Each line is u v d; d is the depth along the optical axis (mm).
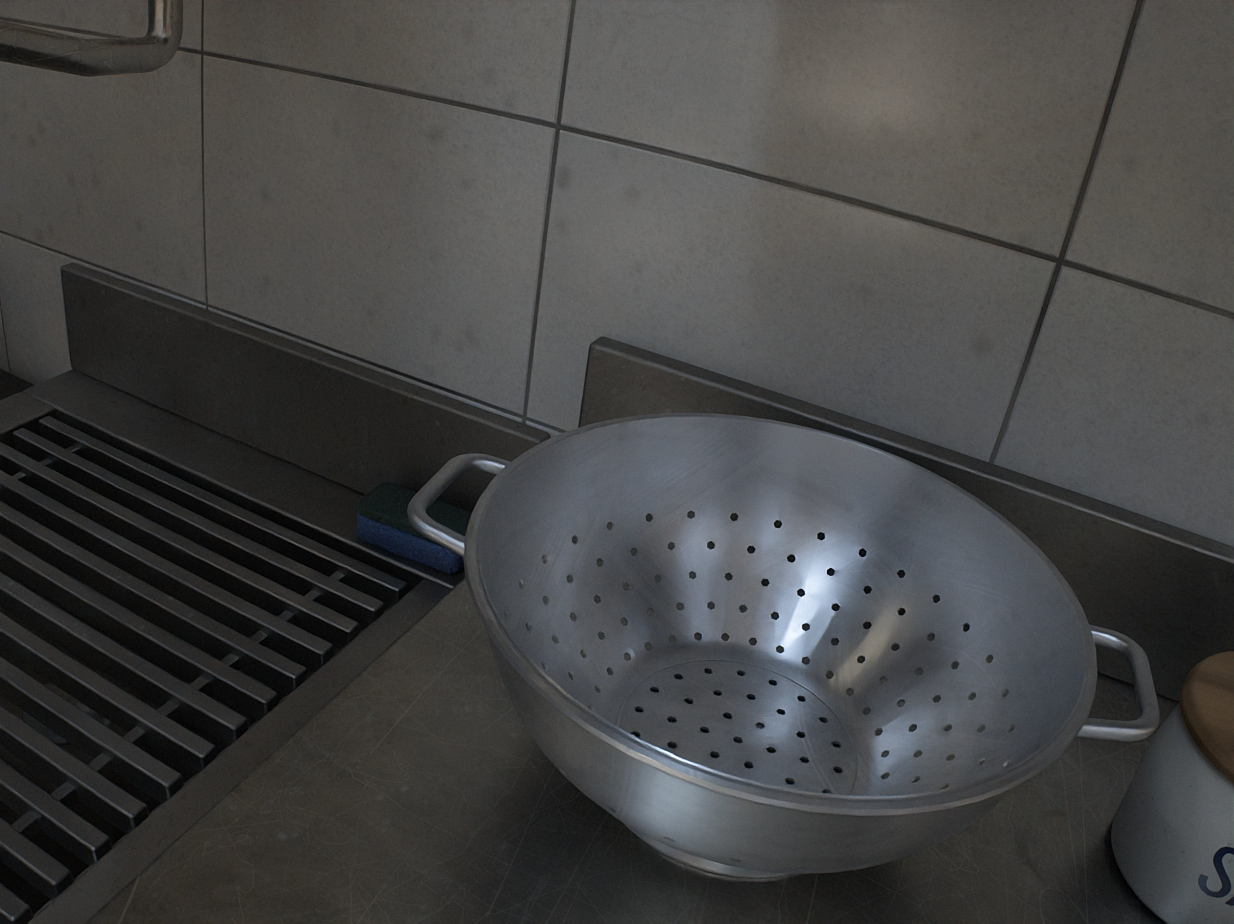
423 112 631
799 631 521
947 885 426
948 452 570
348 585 694
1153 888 416
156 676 566
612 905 395
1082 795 484
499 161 624
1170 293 496
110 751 513
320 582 668
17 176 823
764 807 312
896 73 507
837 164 540
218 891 367
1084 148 484
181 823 481
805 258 570
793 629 522
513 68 594
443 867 398
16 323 907
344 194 682
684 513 530
